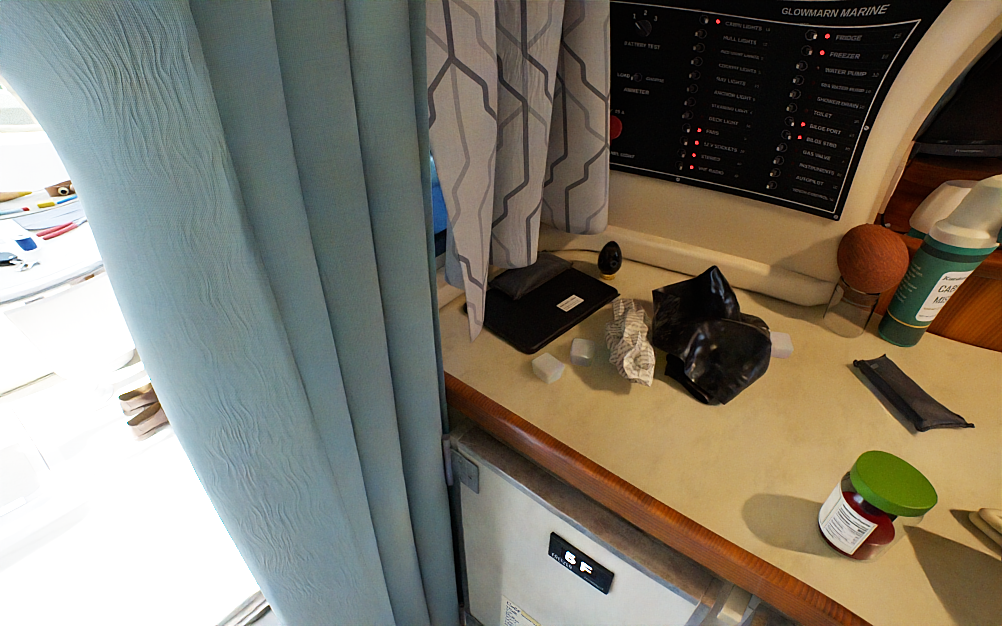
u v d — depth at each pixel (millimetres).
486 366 751
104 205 360
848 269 733
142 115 316
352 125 427
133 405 1855
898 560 506
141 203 352
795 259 844
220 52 317
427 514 753
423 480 711
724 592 546
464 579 924
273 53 348
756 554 517
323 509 574
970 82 1032
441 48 494
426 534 783
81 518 1524
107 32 289
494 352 775
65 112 324
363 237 479
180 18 286
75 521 1518
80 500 1576
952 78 691
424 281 547
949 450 615
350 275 489
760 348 668
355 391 569
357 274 493
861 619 441
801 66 684
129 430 1737
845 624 439
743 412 676
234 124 346
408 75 435
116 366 2053
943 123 1062
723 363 689
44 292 1310
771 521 547
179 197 352
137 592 1345
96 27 288
